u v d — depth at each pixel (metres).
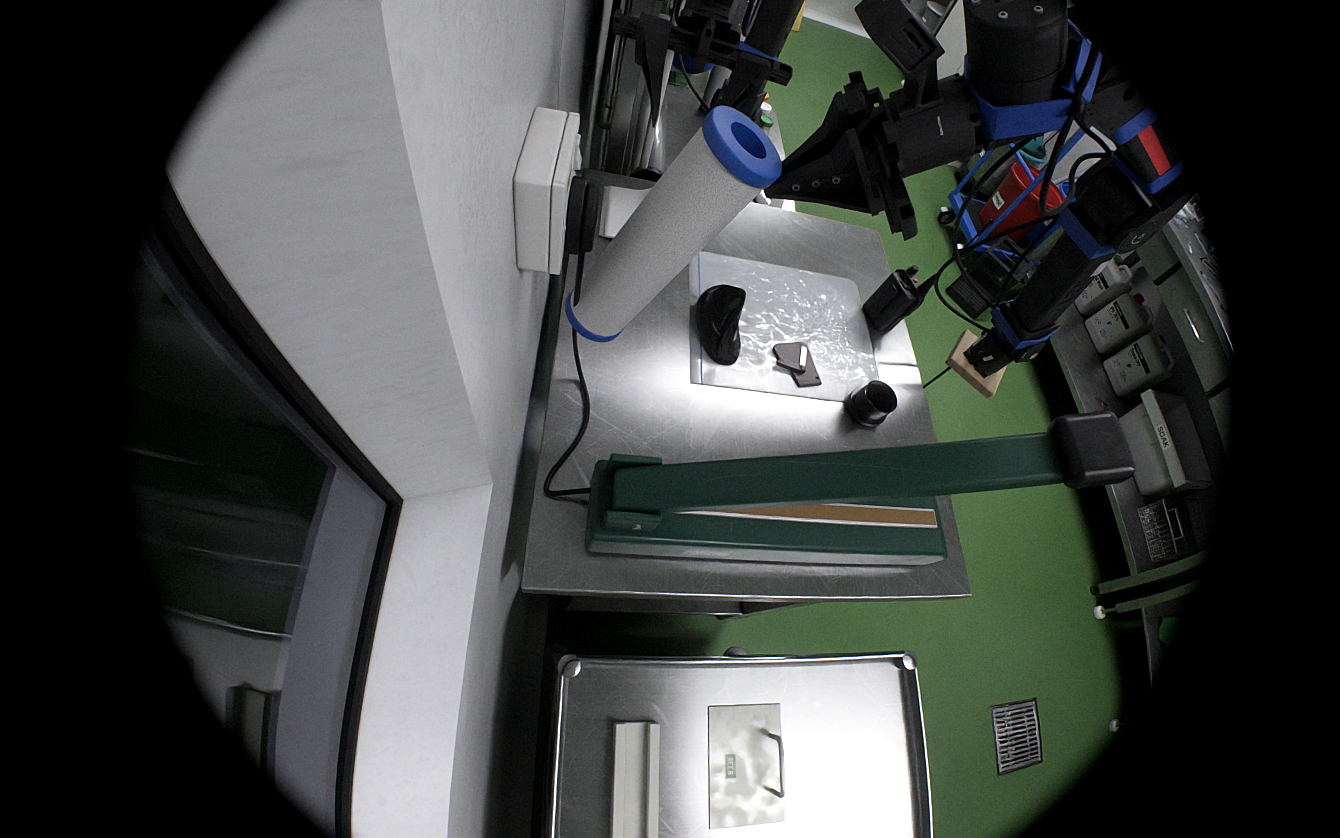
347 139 0.103
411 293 0.154
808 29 3.482
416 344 0.177
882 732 0.565
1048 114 0.268
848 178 0.348
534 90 0.327
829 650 1.379
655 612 1.117
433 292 0.159
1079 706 1.455
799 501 0.404
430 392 0.208
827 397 0.687
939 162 0.319
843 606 1.452
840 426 0.670
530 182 0.303
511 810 1.002
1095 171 0.441
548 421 0.573
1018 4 0.220
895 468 0.393
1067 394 2.186
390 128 0.106
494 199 0.257
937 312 2.206
